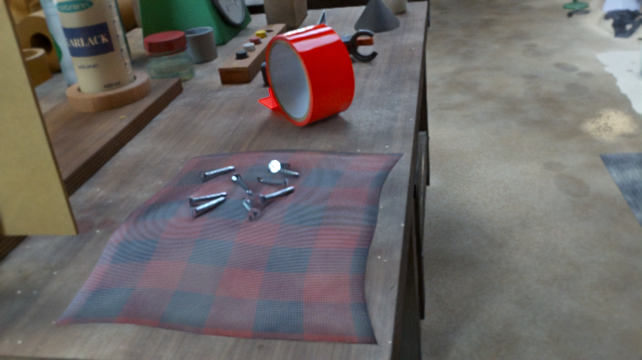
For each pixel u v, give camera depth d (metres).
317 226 0.457
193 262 0.433
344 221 0.459
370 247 0.426
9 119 0.418
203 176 0.544
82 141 0.622
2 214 0.455
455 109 2.887
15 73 0.402
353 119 0.640
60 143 0.624
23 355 0.367
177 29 0.982
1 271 0.453
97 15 0.676
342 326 0.356
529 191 2.141
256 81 0.794
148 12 0.977
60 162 0.579
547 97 2.889
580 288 1.657
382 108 0.658
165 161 0.598
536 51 3.525
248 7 1.267
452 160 2.421
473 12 4.513
